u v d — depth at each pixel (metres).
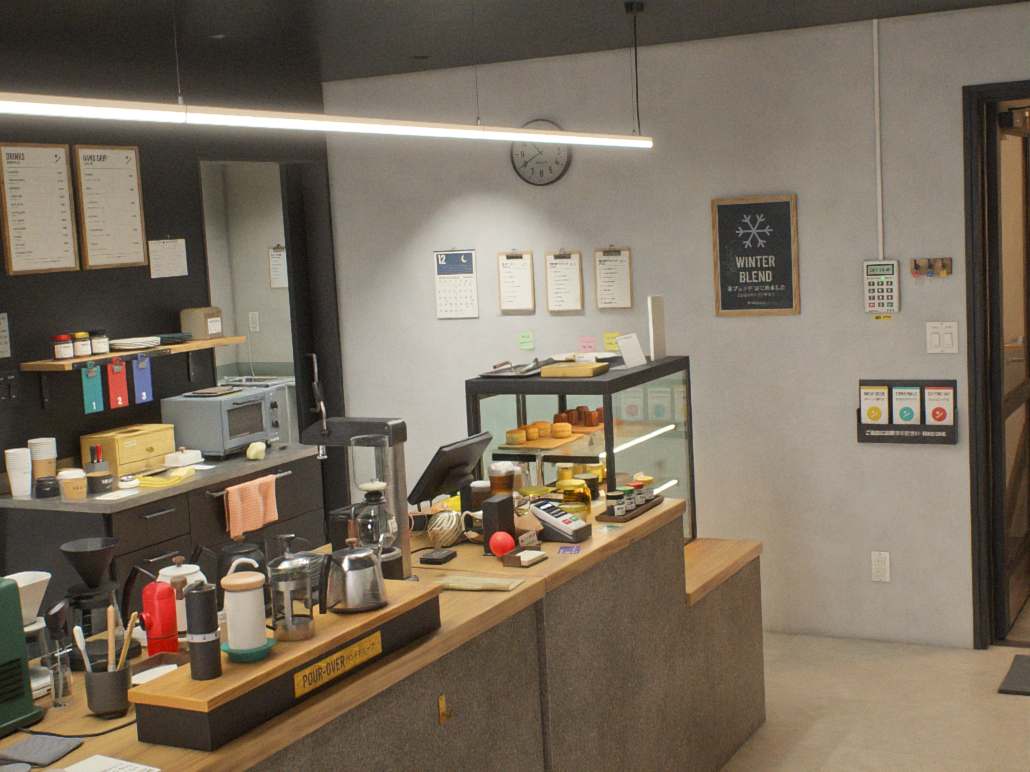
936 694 5.043
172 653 2.795
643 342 5.996
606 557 3.662
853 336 5.589
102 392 5.325
